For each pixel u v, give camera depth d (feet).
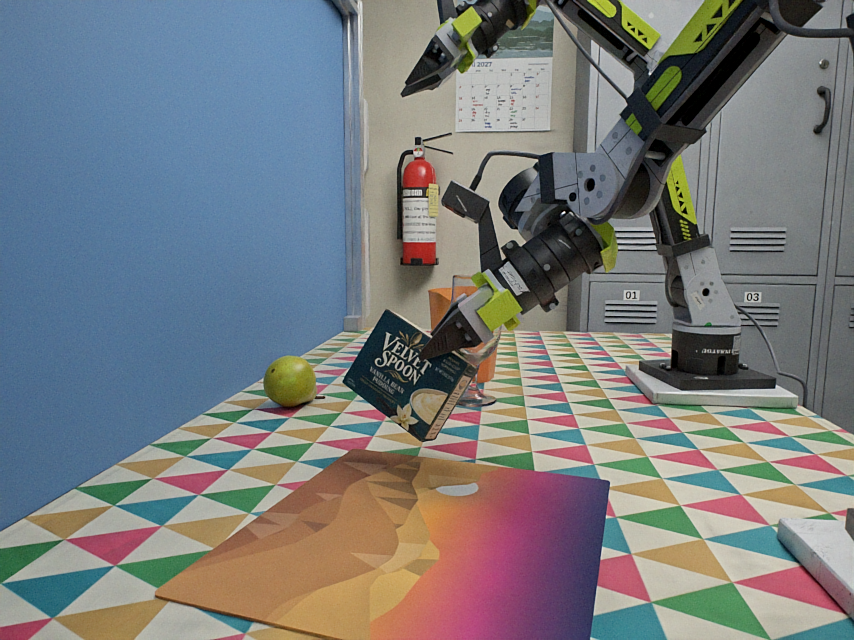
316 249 4.170
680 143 1.727
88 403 1.877
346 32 4.717
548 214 1.964
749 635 1.159
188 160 2.445
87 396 1.872
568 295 6.452
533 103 6.337
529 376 3.343
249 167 3.036
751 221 5.057
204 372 2.615
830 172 4.927
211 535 1.539
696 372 2.917
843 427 5.194
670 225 2.830
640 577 1.356
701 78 1.451
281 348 3.537
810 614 1.225
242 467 1.997
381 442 2.248
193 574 1.347
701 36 1.467
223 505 1.713
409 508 1.682
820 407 5.195
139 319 2.134
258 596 1.266
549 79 6.284
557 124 6.353
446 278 6.733
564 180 1.817
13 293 1.579
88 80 1.846
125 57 2.024
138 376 2.135
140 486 1.841
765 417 2.587
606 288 5.286
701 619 1.207
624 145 1.668
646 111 1.578
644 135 1.606
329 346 4.247
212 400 2.694
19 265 1.596
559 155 1.823
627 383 3.190
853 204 4.938
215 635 1.152
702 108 1.689
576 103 6.088
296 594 1.273
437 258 6.471
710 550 1.476
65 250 1.764
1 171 1.533
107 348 1.963
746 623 1.195
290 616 1.199
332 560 1.408
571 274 1.908
